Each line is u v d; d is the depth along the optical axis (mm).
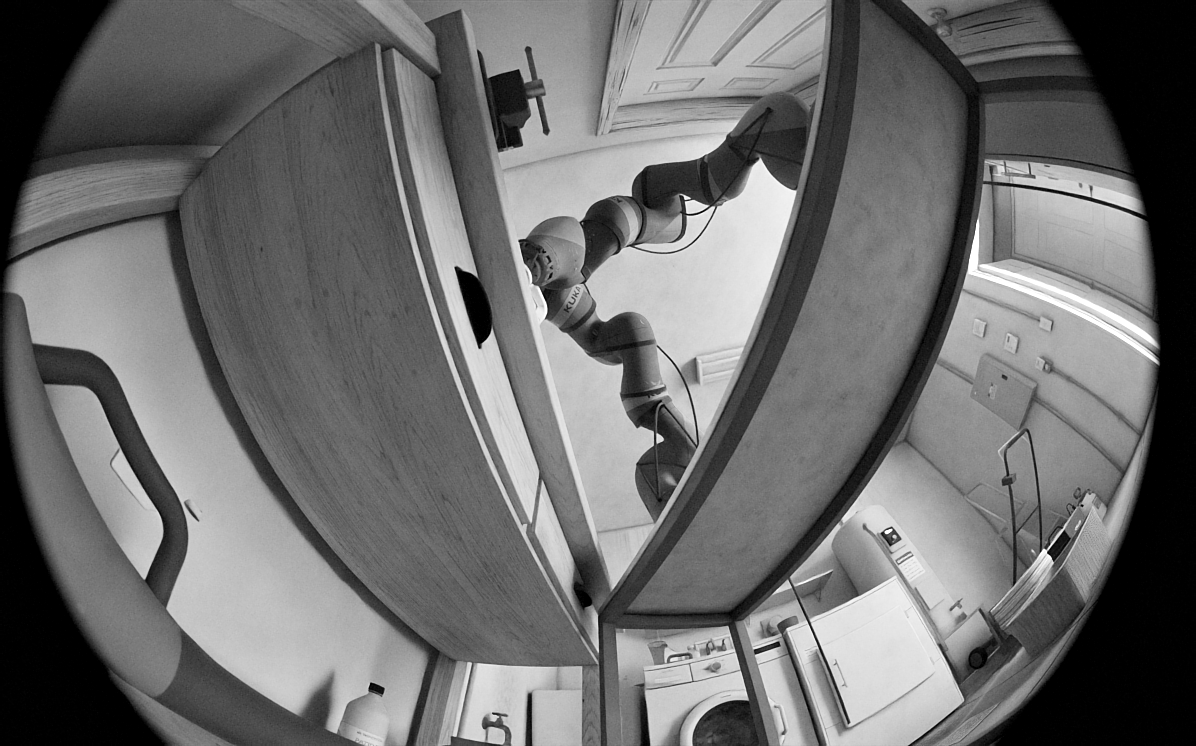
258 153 255
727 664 999
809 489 472
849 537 1605
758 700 383
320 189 278
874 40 229
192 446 308
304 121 249
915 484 2018
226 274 305
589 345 1020
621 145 1763
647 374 932
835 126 263
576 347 2188
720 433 405
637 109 1361
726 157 686
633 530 2742
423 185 310
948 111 245
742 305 2079
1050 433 703
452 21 321
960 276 310
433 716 494
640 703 1028
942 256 329
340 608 502
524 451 497
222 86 235
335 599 502
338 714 305
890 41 223
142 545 140
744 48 780
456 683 623
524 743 858
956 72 199
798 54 775
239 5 77
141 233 222
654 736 753
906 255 334
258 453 455
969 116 233
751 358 378
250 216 281
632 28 506
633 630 1840
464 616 548
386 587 526
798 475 459
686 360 2214
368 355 342
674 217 886
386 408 366
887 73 246
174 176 233
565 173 1824
